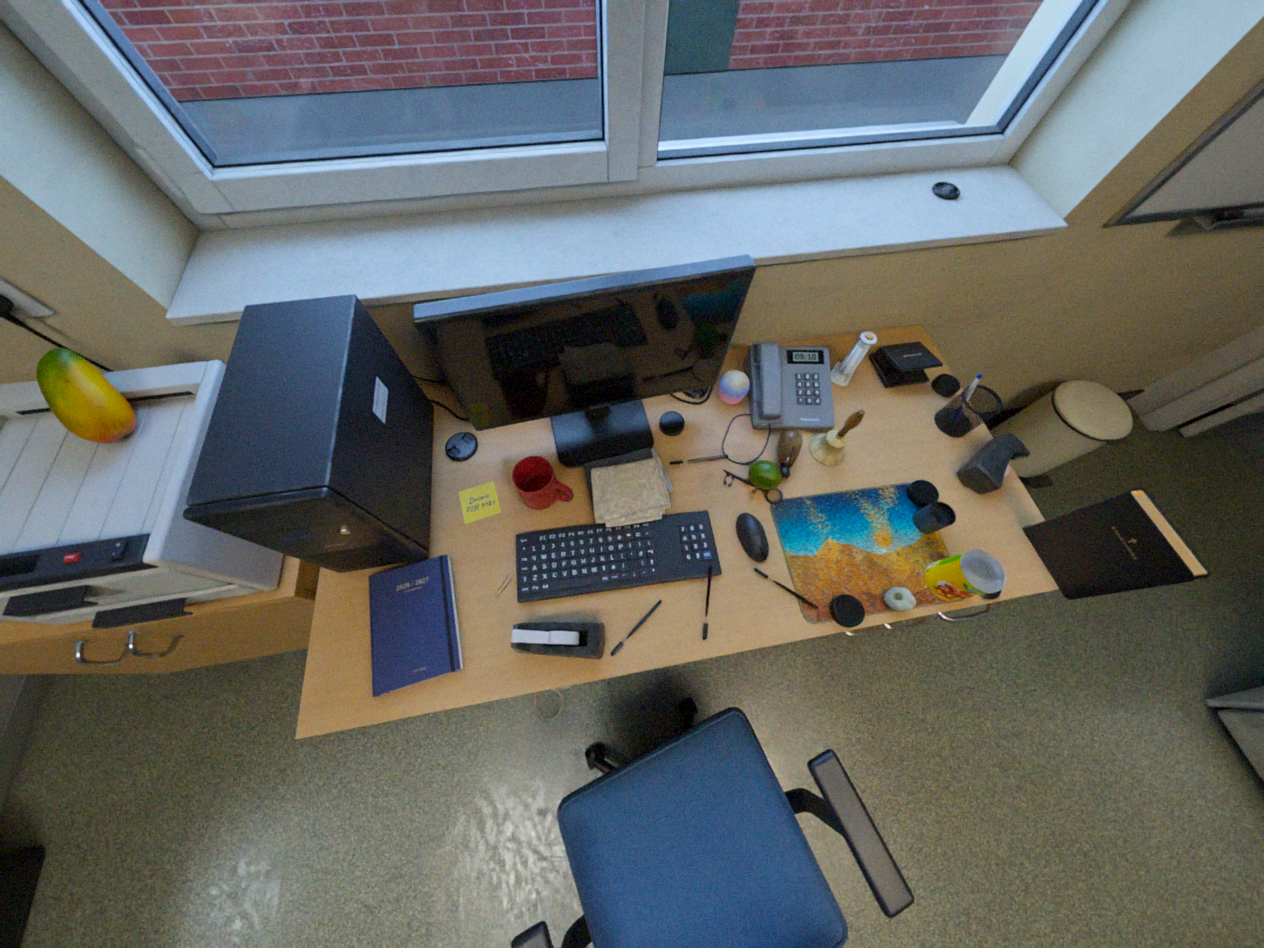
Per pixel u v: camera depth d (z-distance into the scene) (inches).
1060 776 52.39
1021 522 36.14
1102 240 40.25
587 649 28.90
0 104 22.29
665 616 32.10
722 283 26.46
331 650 30.53
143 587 26.62
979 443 39.51
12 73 23.01
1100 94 33.36
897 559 34.35
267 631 41.20
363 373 26.90
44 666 38.14
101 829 48.03
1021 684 56.83
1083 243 40.17
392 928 45.03
